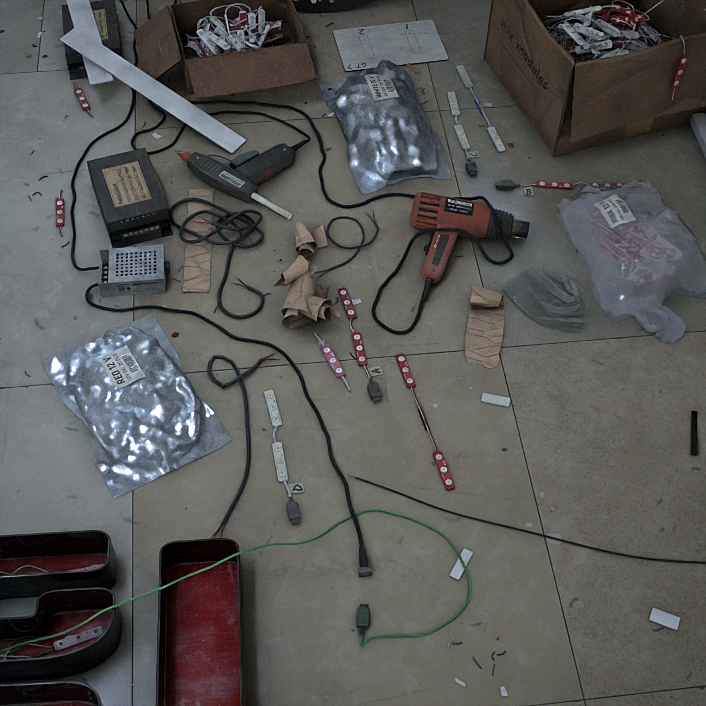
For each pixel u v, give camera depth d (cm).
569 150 213.4
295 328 186.4
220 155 212.0
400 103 212.8
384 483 168.3
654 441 173.7
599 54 202.6
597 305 190.6
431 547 161.9
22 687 141.8
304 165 210.6
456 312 189.1
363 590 157.5
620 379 181.0
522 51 213.1
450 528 163.8
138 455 167.8
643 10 233.8
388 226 201.2
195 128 213.3
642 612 156.1
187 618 154.2
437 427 174.7
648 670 150.9
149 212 194.8
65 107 219.8
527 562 160.6
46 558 159.4
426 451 171.9
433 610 155.8
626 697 148.5
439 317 188.4
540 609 156.2
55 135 214.7
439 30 236.9
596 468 170.5
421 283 193.0
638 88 204.4
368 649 152.2
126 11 237.4
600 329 187.4
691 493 168.1
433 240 194.3
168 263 191.5
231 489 167.2
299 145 211.2
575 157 213.3
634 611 156.2
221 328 185.5
